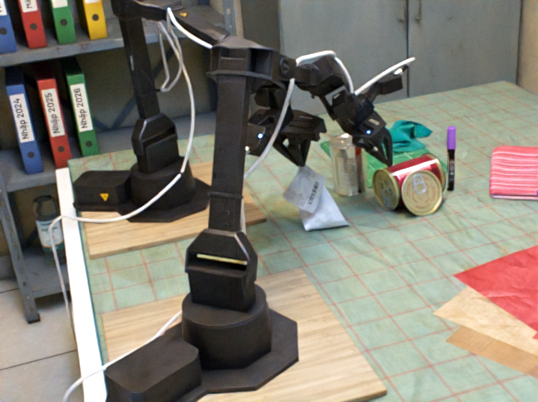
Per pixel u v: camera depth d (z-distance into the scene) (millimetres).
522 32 2794
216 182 1056
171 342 1058
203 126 2767
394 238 1409
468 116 1963
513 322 1139
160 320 1206
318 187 1433
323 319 1171
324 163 1760
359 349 1115
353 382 1031
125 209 1573
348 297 1242
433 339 1122
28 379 2345
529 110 1966
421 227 1439
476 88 2164
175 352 1036
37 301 2758
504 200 1512
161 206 1551
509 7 2674
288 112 1336
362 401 1010
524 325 1130
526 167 1622
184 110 2907
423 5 2560
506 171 1613
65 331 2567
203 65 2864
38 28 2315
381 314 1191
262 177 1716
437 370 1057
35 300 2765
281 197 1611
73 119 2592
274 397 1017
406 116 2001
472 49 2689
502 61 2750
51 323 2619
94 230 1517
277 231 1473
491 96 2090
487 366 1056
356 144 1457
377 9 2510
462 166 1679
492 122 1909
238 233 1051
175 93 2870
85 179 1620
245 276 1042
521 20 2785
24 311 2704
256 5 2629
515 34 2725
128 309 1243
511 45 2737
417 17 2552
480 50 2702
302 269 1314
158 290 1311
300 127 1358
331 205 1444
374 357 1095
